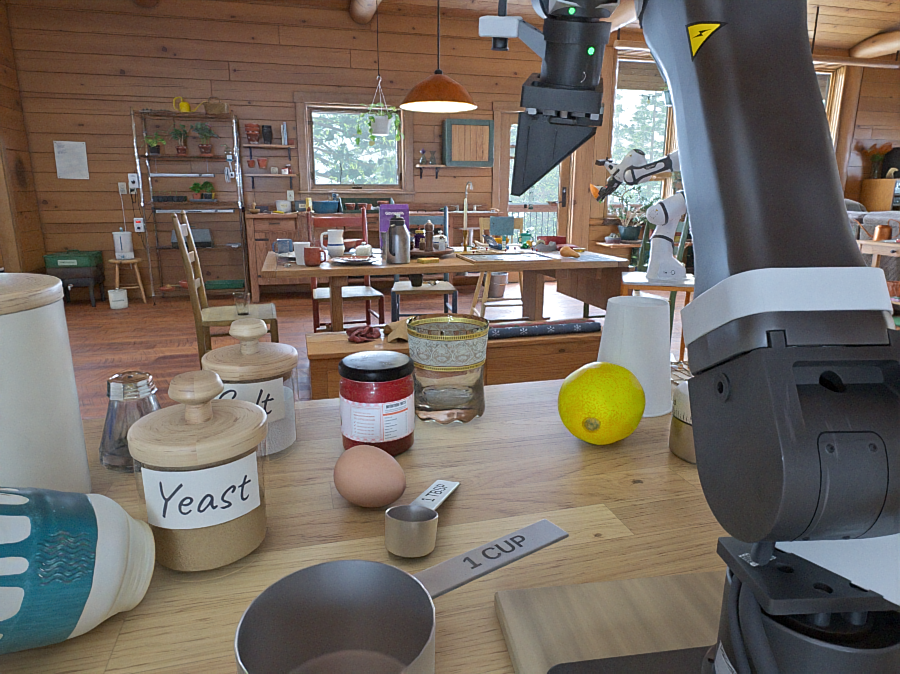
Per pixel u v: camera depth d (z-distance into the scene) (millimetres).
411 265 3059
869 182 8308
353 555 369
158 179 6107
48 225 5946
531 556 368
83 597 276
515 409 615
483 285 7157
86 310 5662
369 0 5487
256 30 6023
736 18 252
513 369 2812
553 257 3290
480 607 323
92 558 280
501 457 504
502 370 2798
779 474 198
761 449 208
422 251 3404
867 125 8230
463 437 545
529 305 3735
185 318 5328
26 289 364
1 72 5286
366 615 284
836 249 224
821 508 199
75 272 5694
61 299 403
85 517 288
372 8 5740
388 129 5427
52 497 286
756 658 197
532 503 431
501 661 286
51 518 274
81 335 4697
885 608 205
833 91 8046
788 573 216
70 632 280
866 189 8357
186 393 336
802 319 211
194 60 5943
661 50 288
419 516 383
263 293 6620
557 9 513
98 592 282
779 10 254
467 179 6944
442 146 6749
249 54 6057
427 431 558
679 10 267
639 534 392
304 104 6302
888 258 5572
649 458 504
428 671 231
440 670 281
